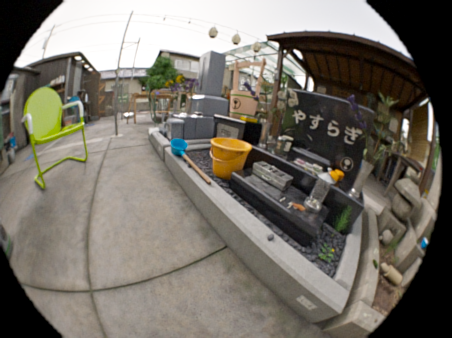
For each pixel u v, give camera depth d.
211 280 0.370
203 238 0.538
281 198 0.492
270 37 1.608
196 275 0.381
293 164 0.621
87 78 2.767
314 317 0.165
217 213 0.536
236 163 0.702
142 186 0.801
